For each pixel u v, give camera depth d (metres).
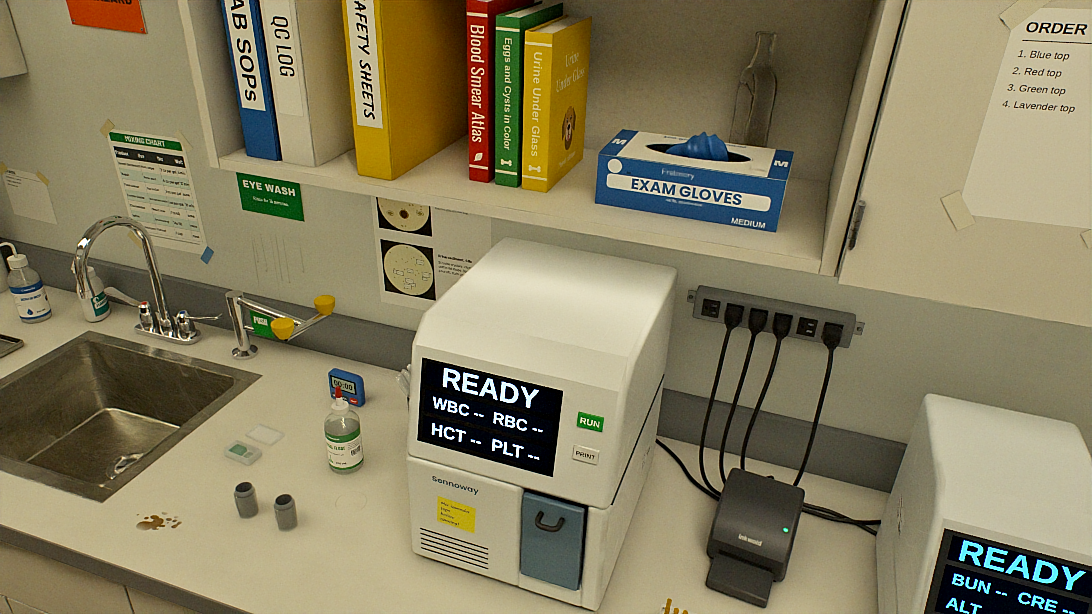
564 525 1.007
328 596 1.095
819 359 1.280
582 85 1.108
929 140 0.770
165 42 1.442
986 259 0.804
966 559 0.890
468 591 1.111
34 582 1.299
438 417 1.025
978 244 0.800
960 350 1.193
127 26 1.450
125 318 1.749
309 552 1.165
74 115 1.606
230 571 1.128
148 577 1.115
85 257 1.442
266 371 1.583
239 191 1.546
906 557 0.992
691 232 0.945
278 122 1.087
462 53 1.202
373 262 1.514
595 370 0.944
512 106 1.007
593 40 1.153
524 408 0.977
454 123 1.222
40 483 1.274
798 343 1.280
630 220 0.972
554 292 1.086
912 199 0.801
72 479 1.284
